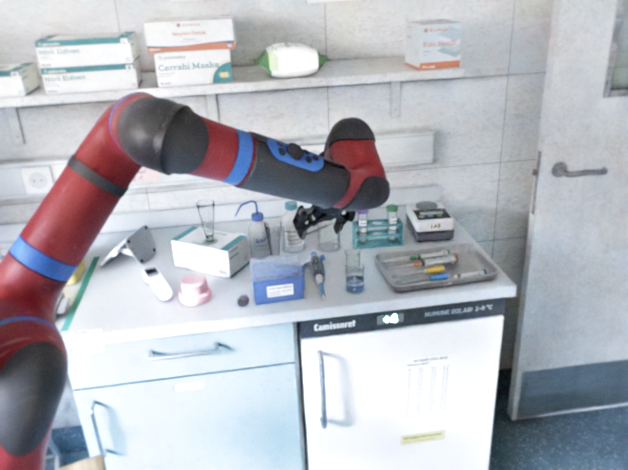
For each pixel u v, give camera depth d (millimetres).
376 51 1859
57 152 1831
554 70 1795
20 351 827
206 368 1518
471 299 1536
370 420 1664
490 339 1616
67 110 1786
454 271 1621
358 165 1099
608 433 2276
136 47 1579
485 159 2066
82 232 981
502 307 1584
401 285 1516
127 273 1681
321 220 1338
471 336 1602
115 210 1933
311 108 1899
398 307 1511
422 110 1960
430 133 1944
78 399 1495
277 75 1585
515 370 2264
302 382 1634
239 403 1578
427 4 1827
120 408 1526
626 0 1919
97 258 1774
